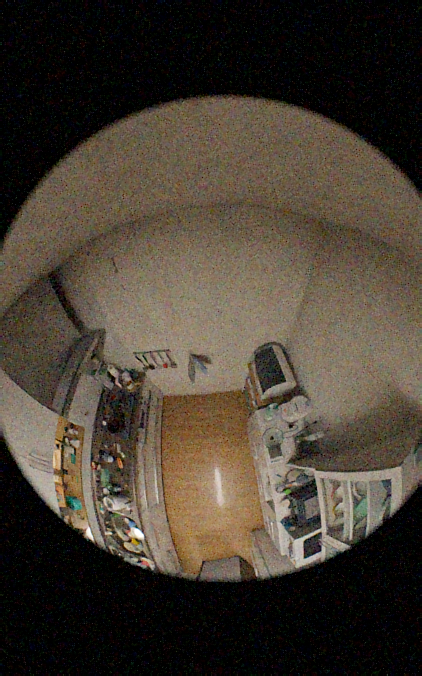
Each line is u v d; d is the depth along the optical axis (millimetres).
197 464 1435
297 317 1217
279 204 405
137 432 1123
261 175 140
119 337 1136
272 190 228
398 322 281
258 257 810
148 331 1143
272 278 931
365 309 480
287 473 750
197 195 301
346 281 576
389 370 335
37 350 335
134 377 1488
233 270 865
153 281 833
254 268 866
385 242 229
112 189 86
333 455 520
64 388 489
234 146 53
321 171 64
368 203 74
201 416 1977
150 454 1187
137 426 1166
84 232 227
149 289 869
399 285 238
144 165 61
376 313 410
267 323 1254
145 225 554
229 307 1082
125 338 1158
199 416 1977
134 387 1419
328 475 323
